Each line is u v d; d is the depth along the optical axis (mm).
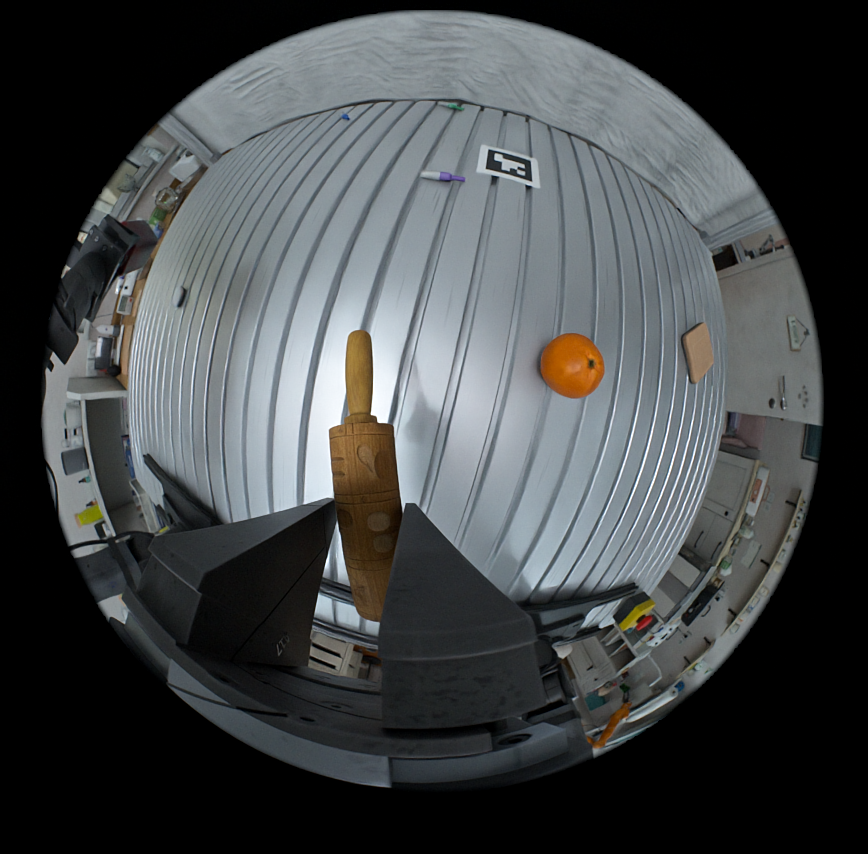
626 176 165
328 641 680
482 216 185
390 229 187
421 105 161
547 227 184
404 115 166
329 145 175
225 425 203
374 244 188
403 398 200
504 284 190
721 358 186
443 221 197
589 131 132
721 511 494
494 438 204
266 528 52
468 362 196
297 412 200
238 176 172
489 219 196
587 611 191
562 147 167
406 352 207
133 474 304
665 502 205
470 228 186
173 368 202
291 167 176
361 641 206
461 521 207
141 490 330
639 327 189
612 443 199
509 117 162
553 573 211
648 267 182
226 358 197
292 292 192
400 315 193
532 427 199
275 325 195
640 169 143
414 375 197
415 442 201
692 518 209
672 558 216
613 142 124
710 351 173
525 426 199
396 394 207
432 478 215
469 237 187
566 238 184
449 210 196
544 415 201
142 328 194
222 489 210
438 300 192
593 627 223
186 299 192
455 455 201
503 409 199
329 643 669
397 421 212
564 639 186
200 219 179
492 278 190
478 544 208
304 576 60
